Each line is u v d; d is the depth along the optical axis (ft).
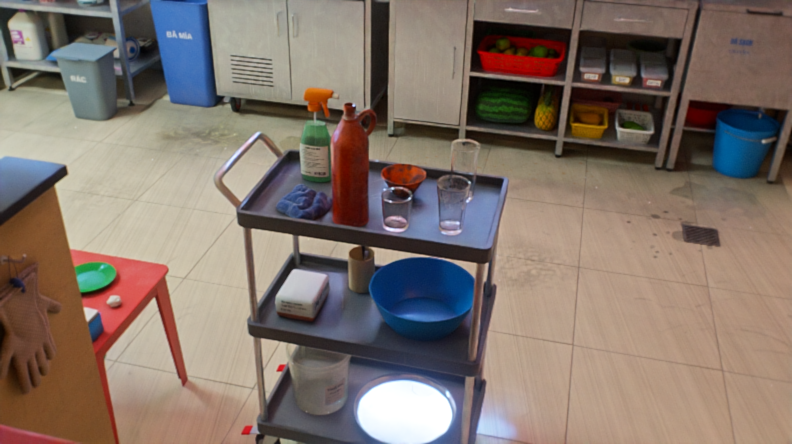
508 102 13.155
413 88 13.225
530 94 13.674
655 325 9.372
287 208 6.175
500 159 13.168
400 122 14.423
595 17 11.894
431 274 7.116
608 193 12.202
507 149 13.511
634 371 8.664
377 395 7.680
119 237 10.857
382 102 15.239
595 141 12.935
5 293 4.563
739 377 8.611
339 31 13.068
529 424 7.943
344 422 7.376
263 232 11.038
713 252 10.787
